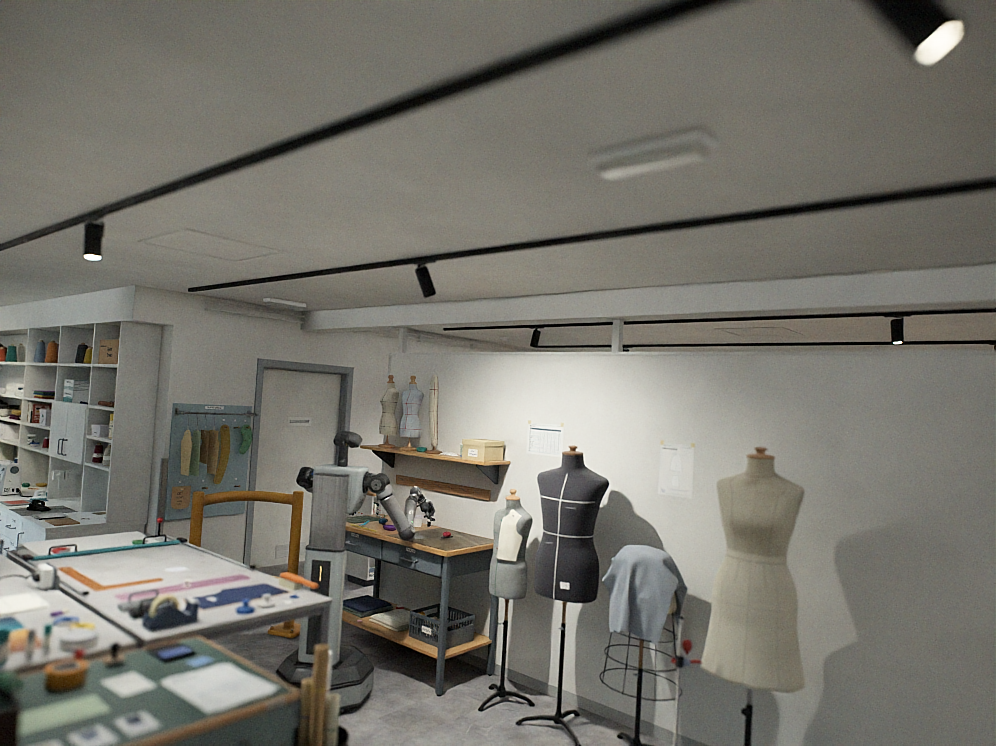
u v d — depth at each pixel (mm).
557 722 3923
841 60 1402
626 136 1856
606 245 3104
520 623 4580
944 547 3079
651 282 3928
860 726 3248
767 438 3613
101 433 5598
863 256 3028
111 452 5340
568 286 4217
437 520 5141
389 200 2593
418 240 3223
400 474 5439
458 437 5057
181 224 3181
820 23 1276
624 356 4199
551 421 4522
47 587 2973
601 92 1606
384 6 1304
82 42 1513
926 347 6308
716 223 2544
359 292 4971
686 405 3918
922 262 3074
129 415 5431
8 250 4111
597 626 4200
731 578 3204
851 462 3346
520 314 4673
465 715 4043
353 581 6740
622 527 4133
